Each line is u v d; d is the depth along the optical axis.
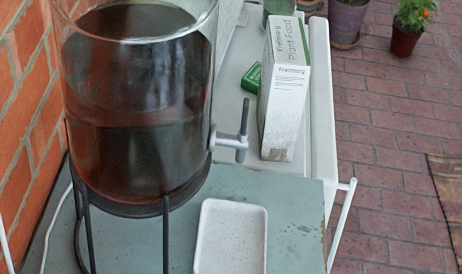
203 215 0.836
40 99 0.767
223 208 0.850
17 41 0.668
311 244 0.827
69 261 0.766
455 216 2.061
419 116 2.448
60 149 0.876
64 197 0.835
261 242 0.815
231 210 0.849
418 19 2.499
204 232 0.817
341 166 2.190
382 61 2.696
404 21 2.575
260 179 0.904
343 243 1.937
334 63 2.646
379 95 2.516
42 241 0.784
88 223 0.664
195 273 0.755
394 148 2.293
